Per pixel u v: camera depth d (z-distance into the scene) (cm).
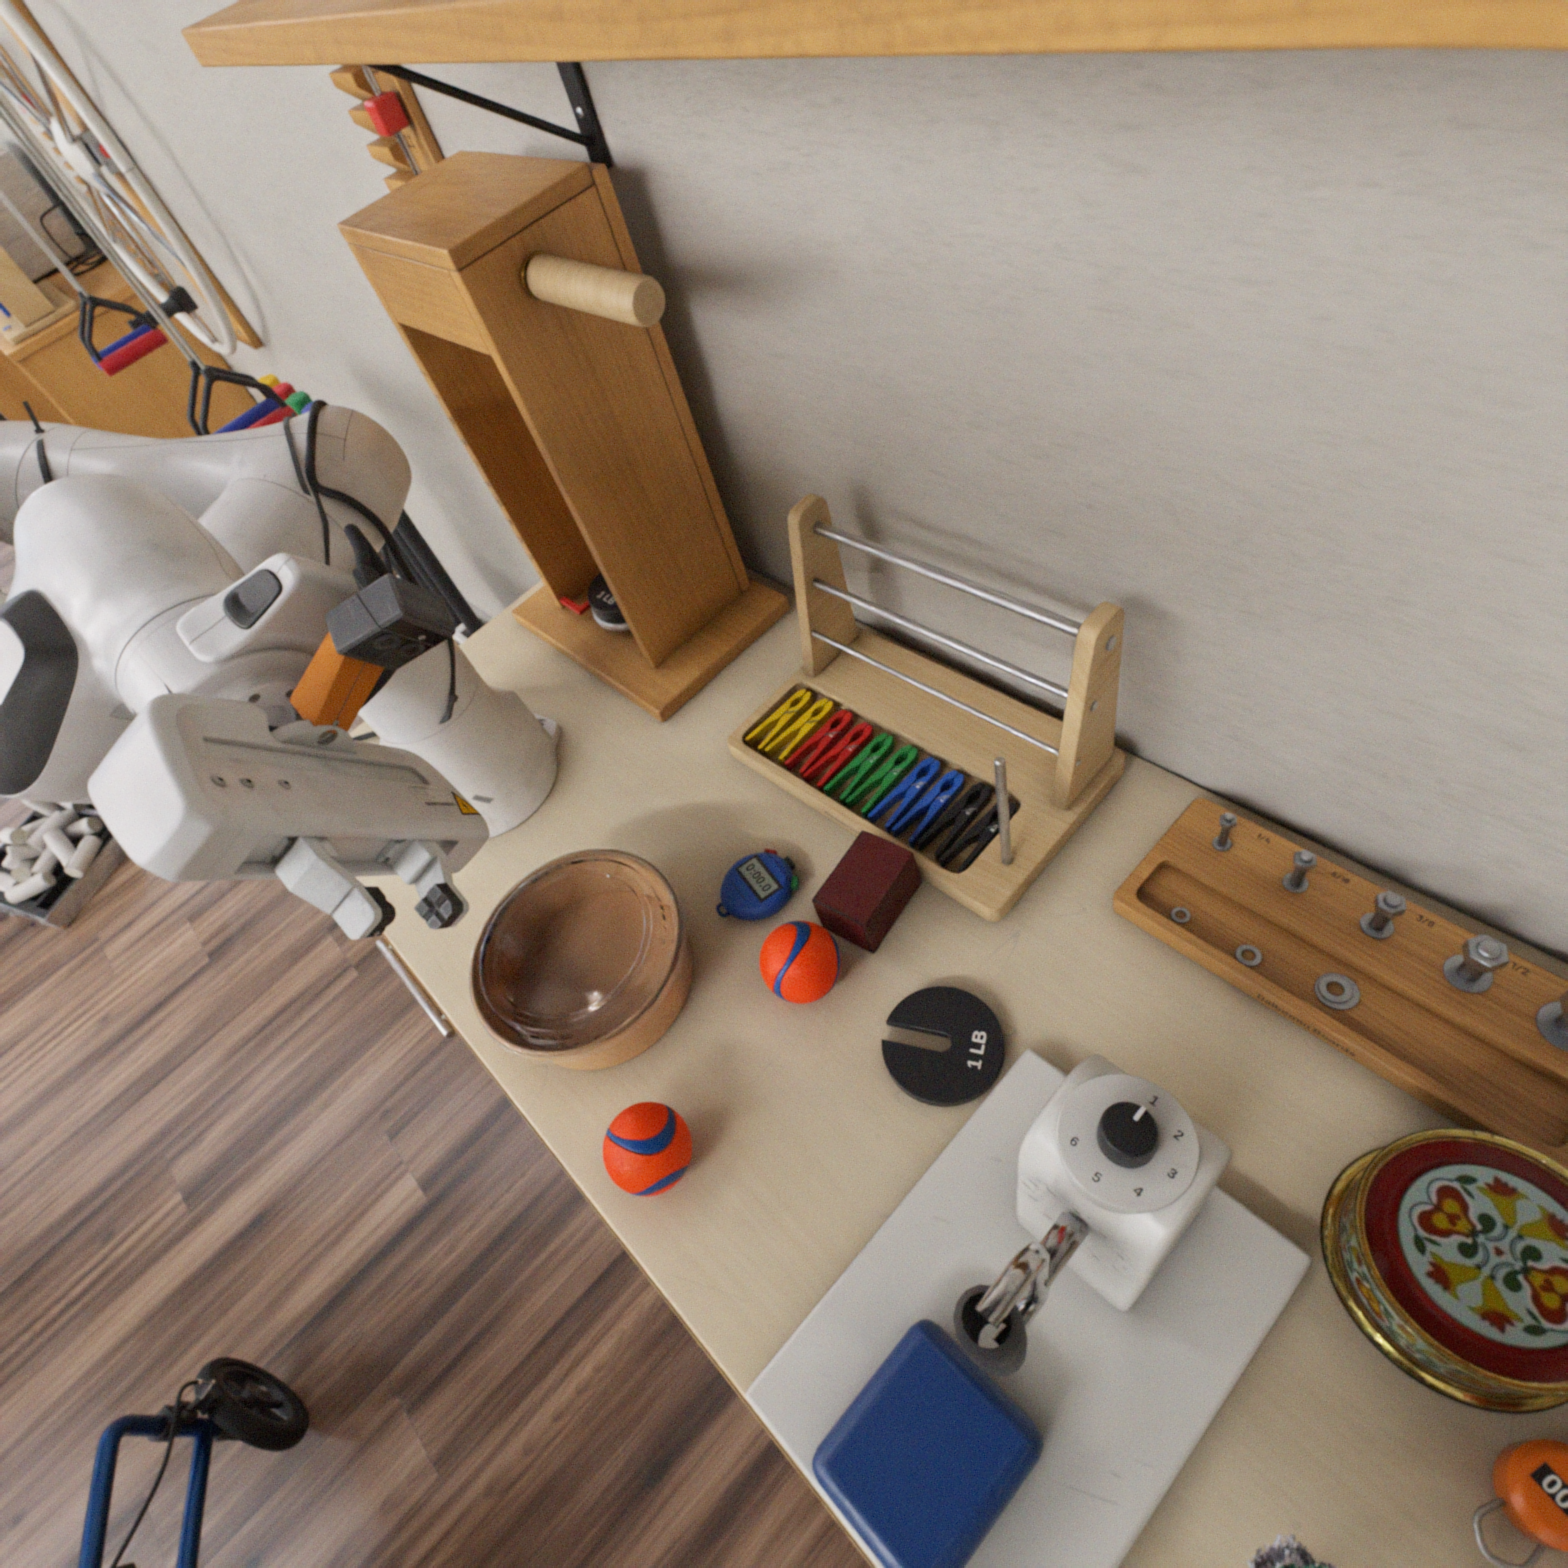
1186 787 73.8
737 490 95.7
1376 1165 50.4
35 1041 204.9
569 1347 137.4
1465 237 37.1
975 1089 62.9
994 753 78.1
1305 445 47.9
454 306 68.6
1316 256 41.4
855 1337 55.3
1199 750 71.1
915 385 65.8
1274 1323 50.7
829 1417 53.2
